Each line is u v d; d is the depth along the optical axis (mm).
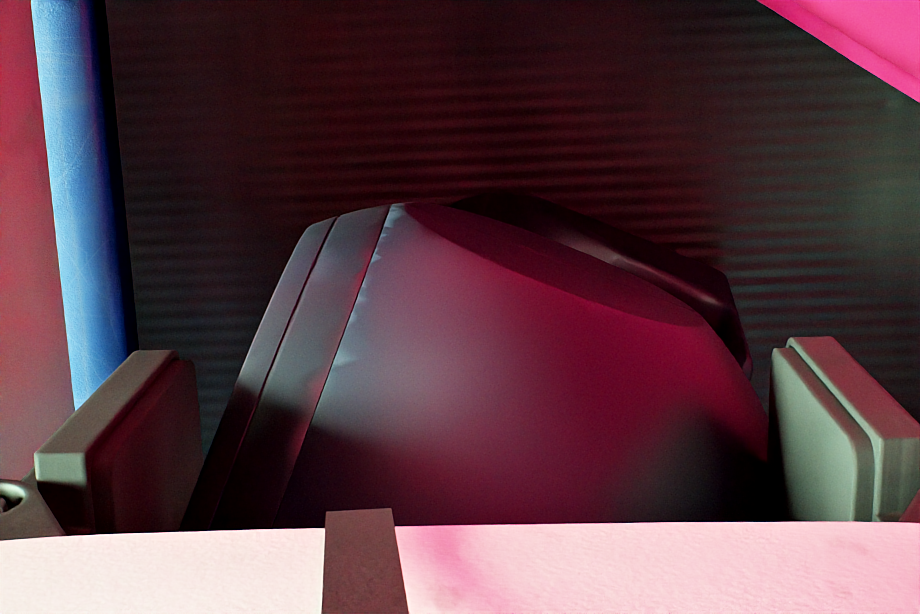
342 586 77
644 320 160
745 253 269
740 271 270
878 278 268
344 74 269
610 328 155
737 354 221
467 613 75
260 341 153
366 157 272
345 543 87
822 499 136
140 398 144
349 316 152
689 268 258
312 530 94
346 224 171
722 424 158
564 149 268
